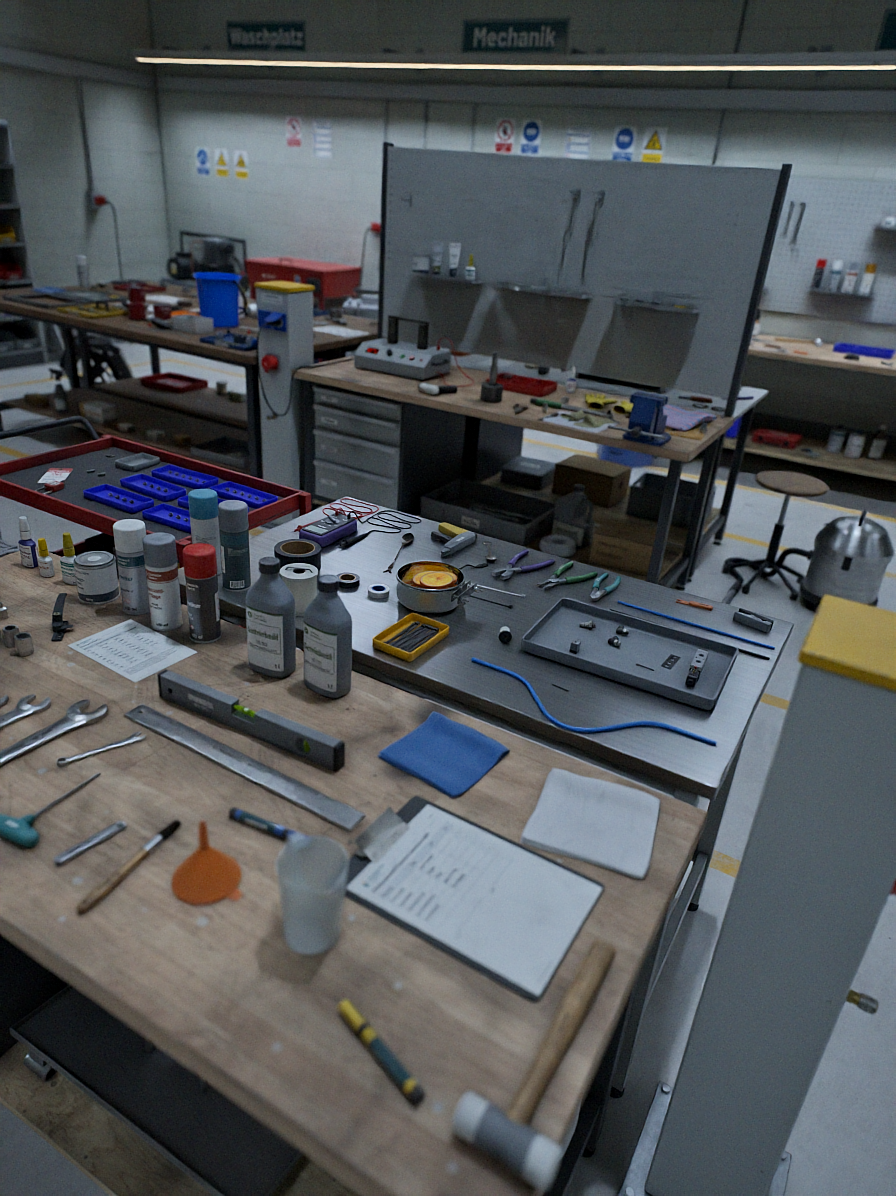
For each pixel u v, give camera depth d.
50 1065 1.522
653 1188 1.640
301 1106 0.889
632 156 6.222
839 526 3.917
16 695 1.510
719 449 3.949
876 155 5.489
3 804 1.261
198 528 1.880
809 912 1.238
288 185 7.816
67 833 1.216
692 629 1.877
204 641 1.713
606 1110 1.803
